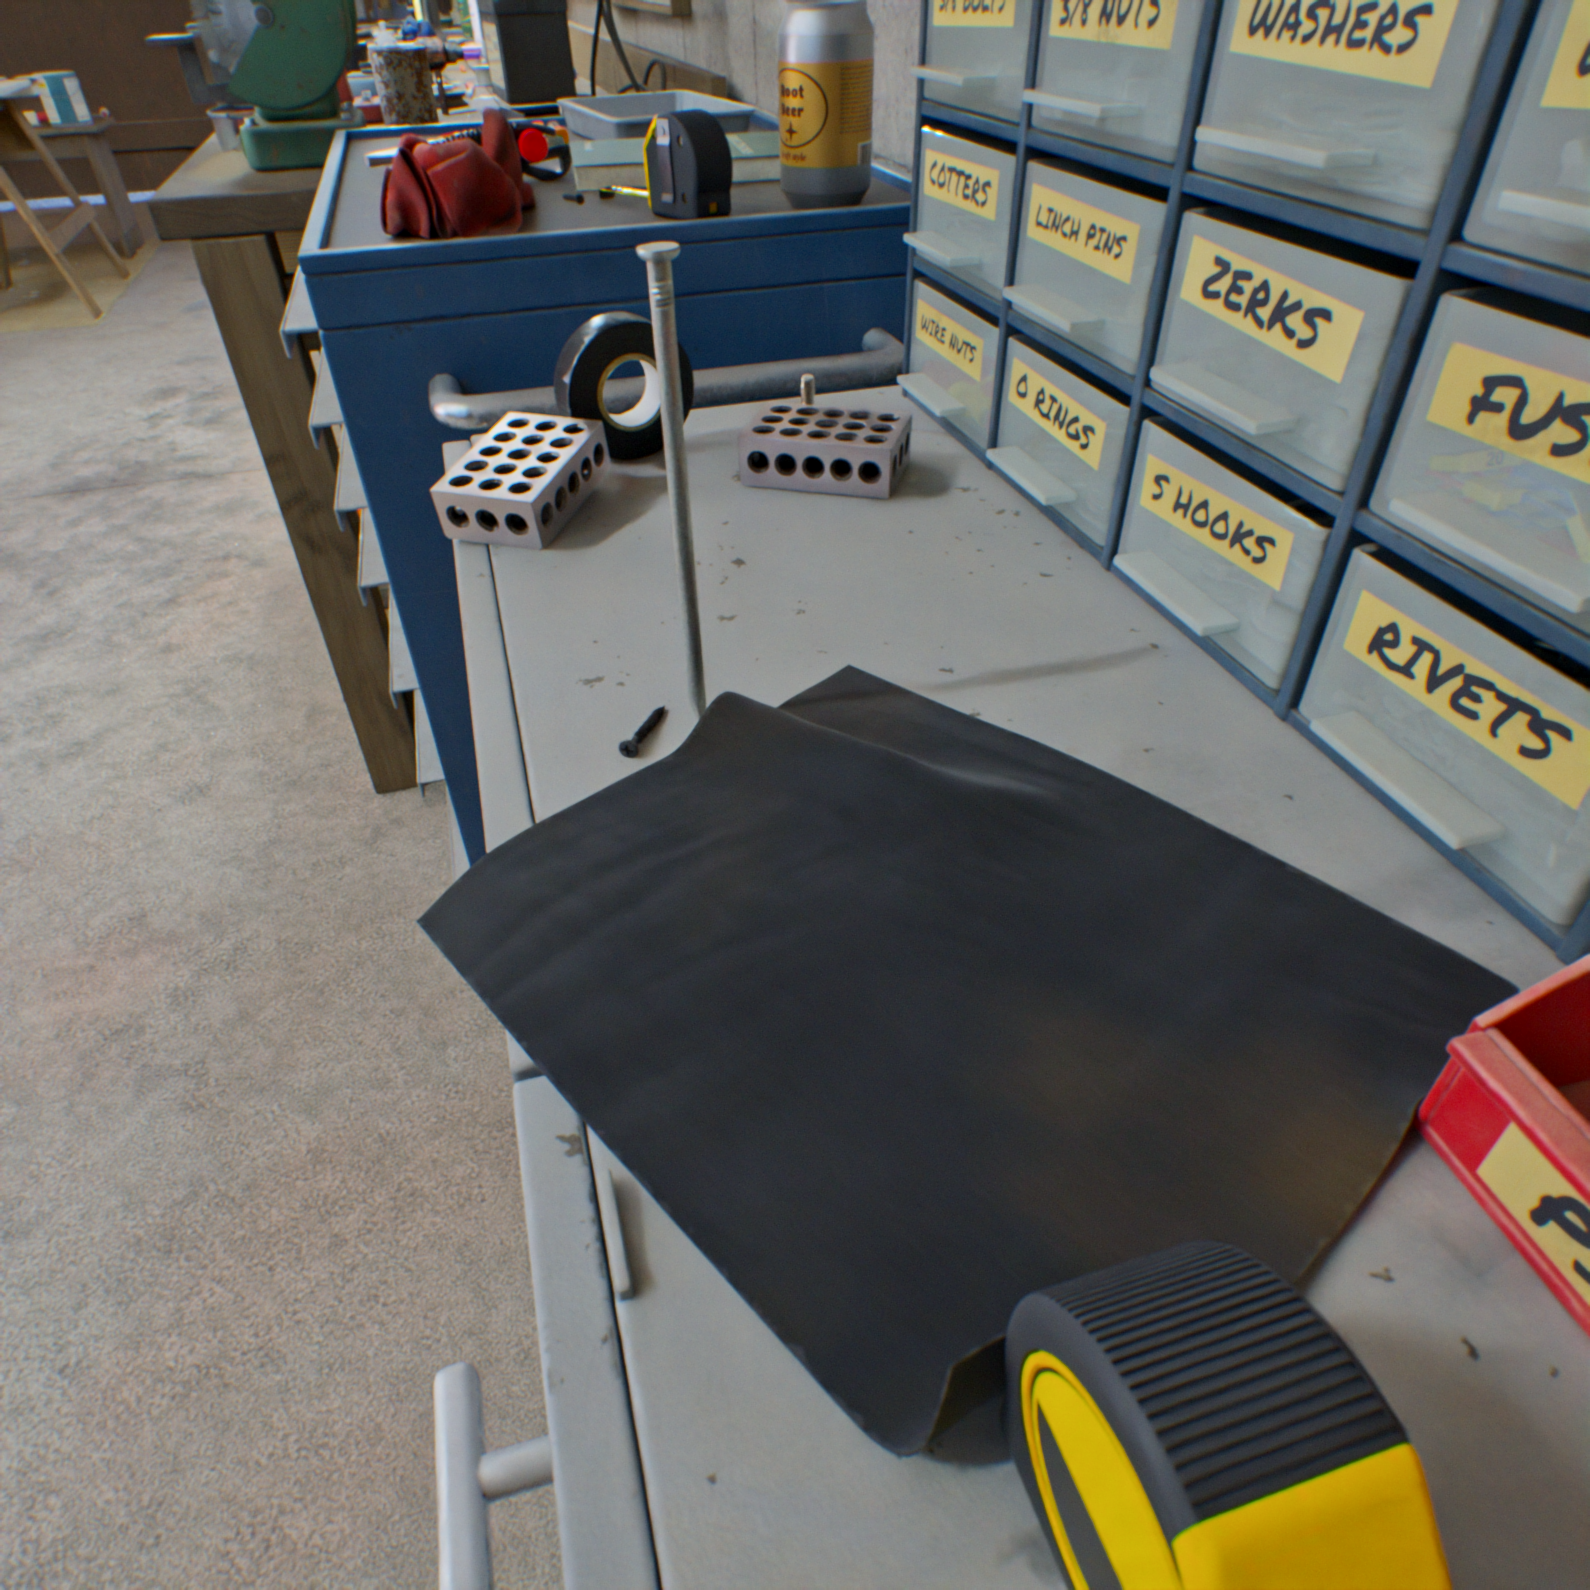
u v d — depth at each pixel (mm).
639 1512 187
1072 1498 162
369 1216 1196
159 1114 1310
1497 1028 216
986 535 483
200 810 1777
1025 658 400
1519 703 272
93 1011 1442
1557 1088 242
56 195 6351
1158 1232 219
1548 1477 185
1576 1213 200
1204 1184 228
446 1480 272
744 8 1266
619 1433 196
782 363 717
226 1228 1190
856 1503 185
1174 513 397
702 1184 231
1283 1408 136
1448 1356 201
